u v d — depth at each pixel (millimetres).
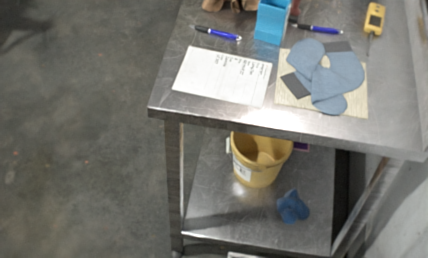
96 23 2620
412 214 1264
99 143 2158
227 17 1332
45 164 2079
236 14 1341
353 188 1995
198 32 1290
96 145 2151
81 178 2048
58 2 2716
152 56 2488
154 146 2164
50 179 2036
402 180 1399
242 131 1146
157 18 2662
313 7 1379
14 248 1841
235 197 1782
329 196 1801
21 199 1971
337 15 1364
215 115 1128
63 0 2728
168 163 1359
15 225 1900
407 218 1297
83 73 2399
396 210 1405
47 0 2725
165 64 1216
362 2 1409
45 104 2273
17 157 2091
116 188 2029
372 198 1332
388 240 1426
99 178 2053
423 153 1098
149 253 1868
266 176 1732
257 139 1848
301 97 1164
